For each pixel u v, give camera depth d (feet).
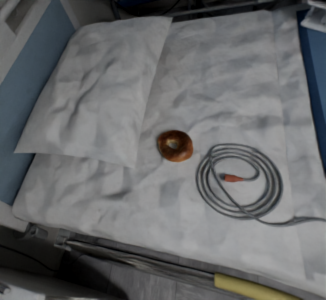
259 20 2.987
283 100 2.371
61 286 2.715
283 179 1.992
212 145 2.312
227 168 2.157
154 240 2.052
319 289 1.687
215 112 2.487
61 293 2.103
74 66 2.799
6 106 2.741
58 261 4.233
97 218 2.272
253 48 2.785
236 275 3.476
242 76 2.629
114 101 2.362
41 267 3.874
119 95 2.390
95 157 2.330
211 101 2.575
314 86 2.310
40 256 3.847
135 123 2.319
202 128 2.436
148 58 2.683
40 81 3.224
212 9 3.357
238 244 1.837
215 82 2.694
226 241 1.869
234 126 2.348
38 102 2.762
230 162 2.178
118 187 2.372
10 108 2.791
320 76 2.347
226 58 2.827
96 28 3.110
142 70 2.582
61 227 2.532
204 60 2.910
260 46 2.771
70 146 2.387
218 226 1.936
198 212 2.033
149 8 7.480
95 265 4.105
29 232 2.926
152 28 2.896
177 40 3.250
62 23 3.636
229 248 1.846
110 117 2.307
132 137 2.248
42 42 3.252
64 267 4.242
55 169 2.723
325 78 2.322
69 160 2.729
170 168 2.308
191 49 3.083
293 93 2.348
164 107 2.721
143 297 3.665
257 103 2.400
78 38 3.147
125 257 2.282
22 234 3.049
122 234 2.162
